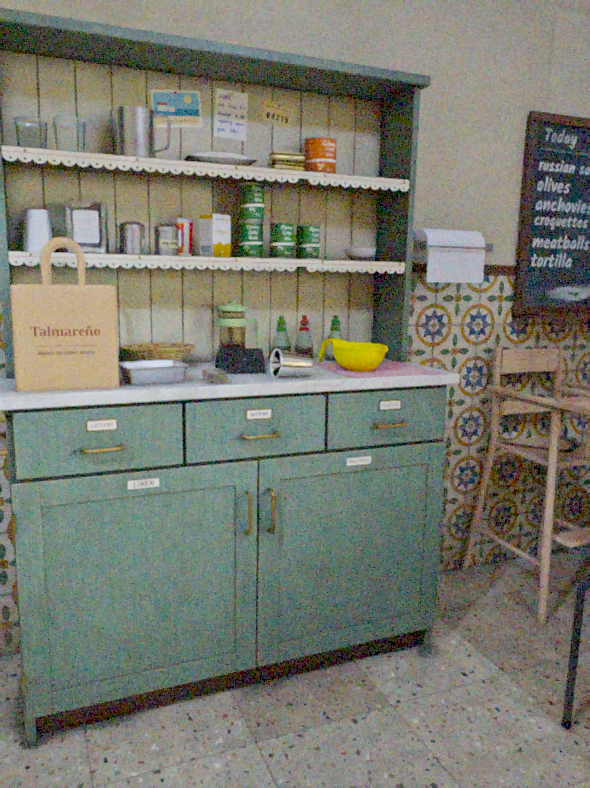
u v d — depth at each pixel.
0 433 1.846
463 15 2.174
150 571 1.610
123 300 1.888
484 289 2.408
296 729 1.668
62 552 1.516
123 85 1.785
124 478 1.538
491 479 2.587
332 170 1.942
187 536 1.631
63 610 1.542
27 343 1.442
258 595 1.737
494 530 2.642
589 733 1.672
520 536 2.704
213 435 1.605
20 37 1.568
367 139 2.093
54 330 1.455
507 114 2.310
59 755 1.564
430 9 2.124
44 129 1.729
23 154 1.554
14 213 1.738
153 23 1.809
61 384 1.480
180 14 1.832
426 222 2.261
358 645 1.975
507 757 1.583
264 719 1.703
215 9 1.866
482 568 2.613
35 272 1.783
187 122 1.867
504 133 2.320
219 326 2.014
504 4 2.226
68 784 1.476
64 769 1.520
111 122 1.731
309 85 1.922
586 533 2.188
